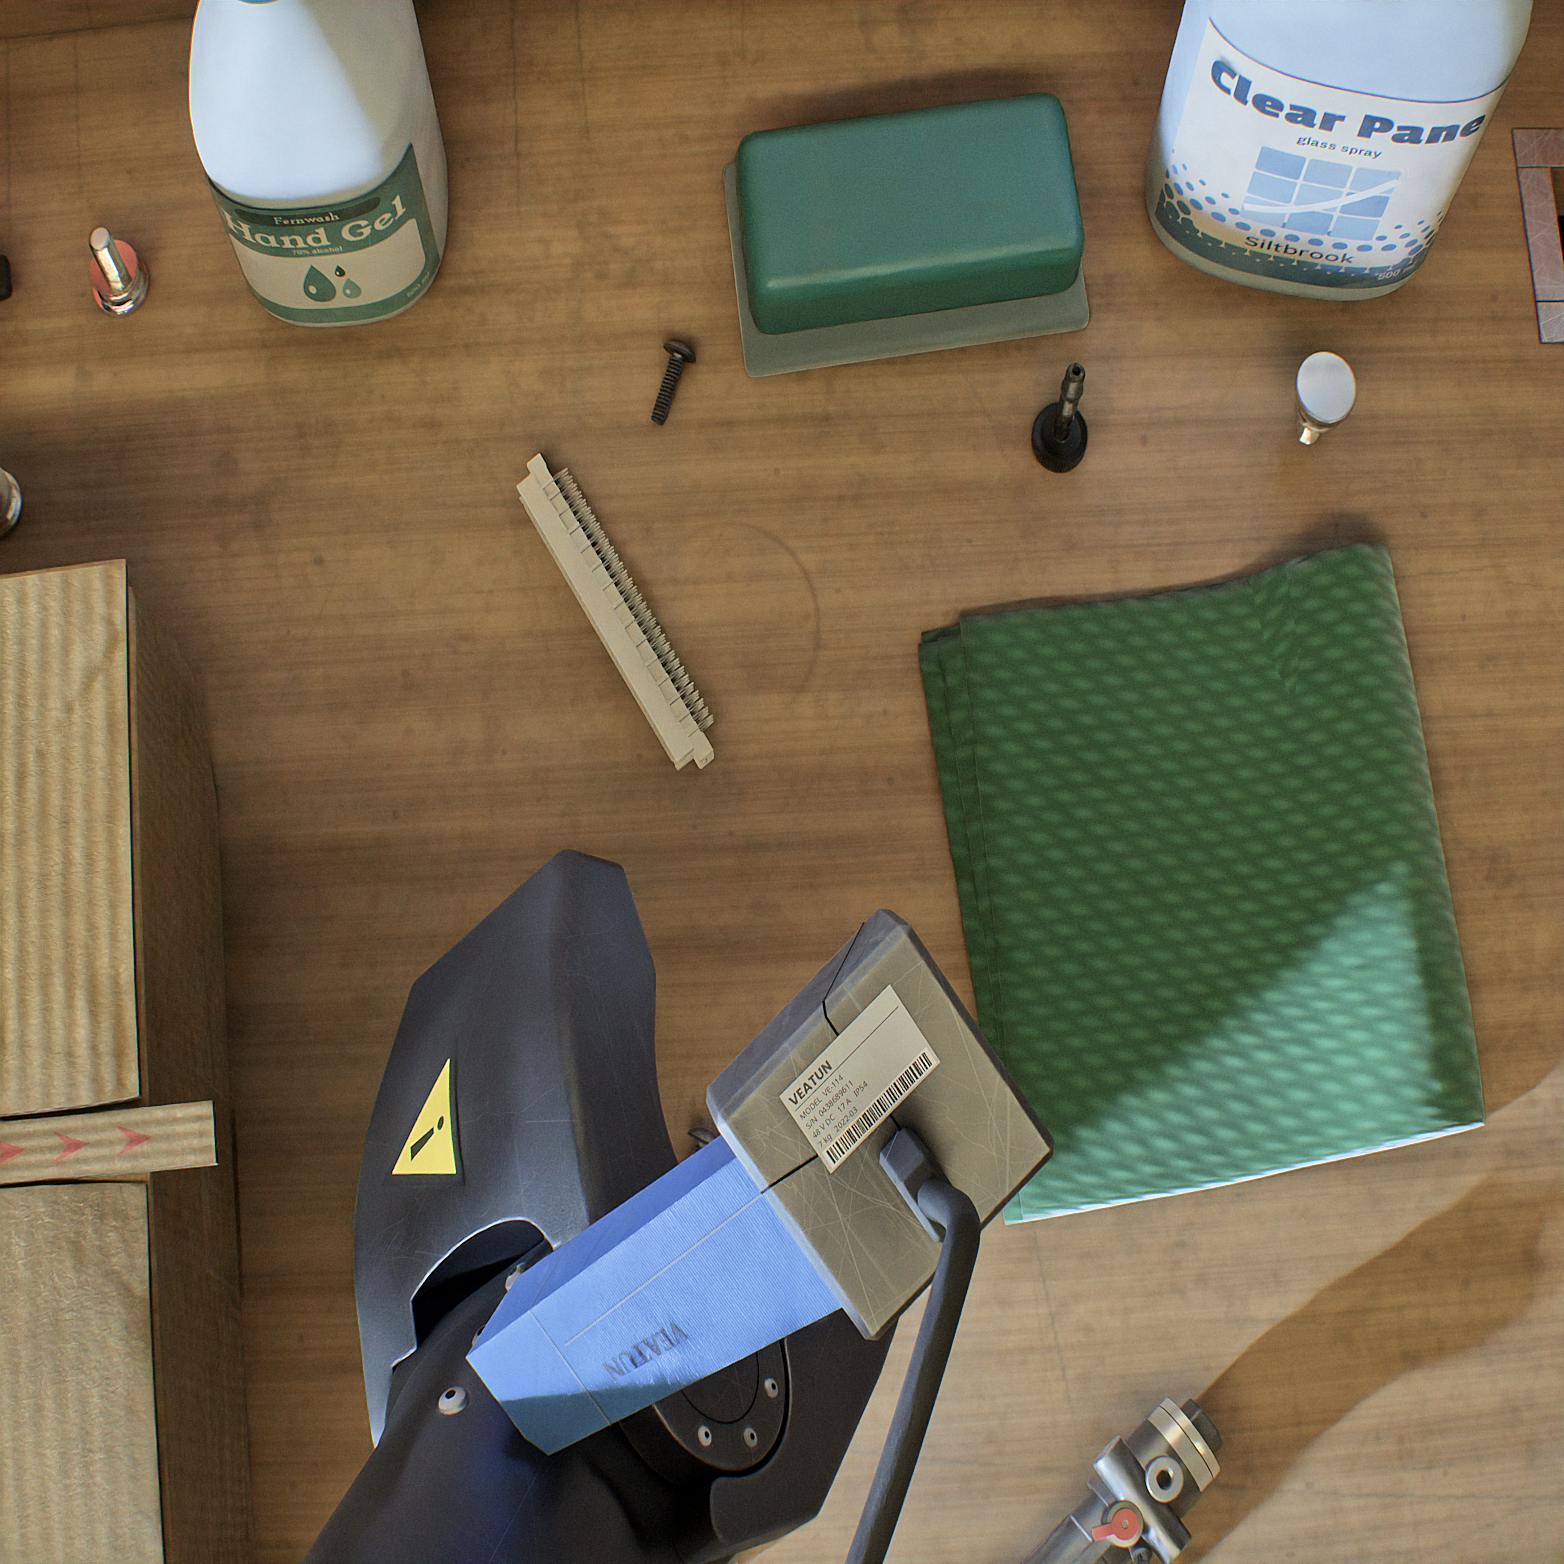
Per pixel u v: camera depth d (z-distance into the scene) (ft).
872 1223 1.319
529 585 2.444
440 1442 1.499
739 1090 1.311
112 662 2.048
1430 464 2.479
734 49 2.573
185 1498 1.973
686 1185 1.362
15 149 2.548
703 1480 1.563
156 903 2.090
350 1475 2.255
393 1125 1.755
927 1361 1.164
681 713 2.388
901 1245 1.321
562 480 2.464
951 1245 1.176
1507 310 2.517
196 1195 2.142
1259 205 2.352
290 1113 2.329
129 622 2.072
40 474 2.467
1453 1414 2.272
